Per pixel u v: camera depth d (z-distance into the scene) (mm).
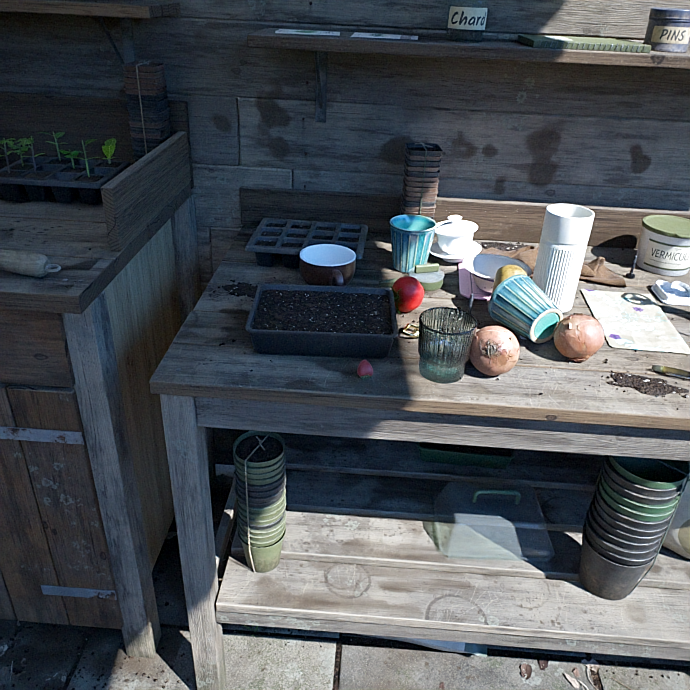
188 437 984
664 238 1305
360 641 1469
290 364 978
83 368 1029
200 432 1009
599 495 1152
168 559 1639
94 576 1263
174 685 1356
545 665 1428
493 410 912
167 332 1481
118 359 1198
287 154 1444
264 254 1276
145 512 1410
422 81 1349
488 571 1288
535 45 1148
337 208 1466
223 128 1425
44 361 1013
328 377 951
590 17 1272
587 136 1385
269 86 1374
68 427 1077
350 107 1385
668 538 1304
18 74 1394
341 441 1614
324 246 1229
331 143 1426
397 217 1303
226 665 1400
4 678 1354
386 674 1396
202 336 1042
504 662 1432
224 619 1213
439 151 1305
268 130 1421
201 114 1413
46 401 1052
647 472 1179
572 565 1298
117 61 1368
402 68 1339
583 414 905
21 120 1410
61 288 949
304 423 969
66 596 1299
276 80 1367
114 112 1389
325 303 1072
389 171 1449
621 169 1415
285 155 1446
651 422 905
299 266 1190
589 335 973
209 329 1063
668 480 1143
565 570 1286
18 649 1411
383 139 1415
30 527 1204
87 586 1279
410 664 1419
